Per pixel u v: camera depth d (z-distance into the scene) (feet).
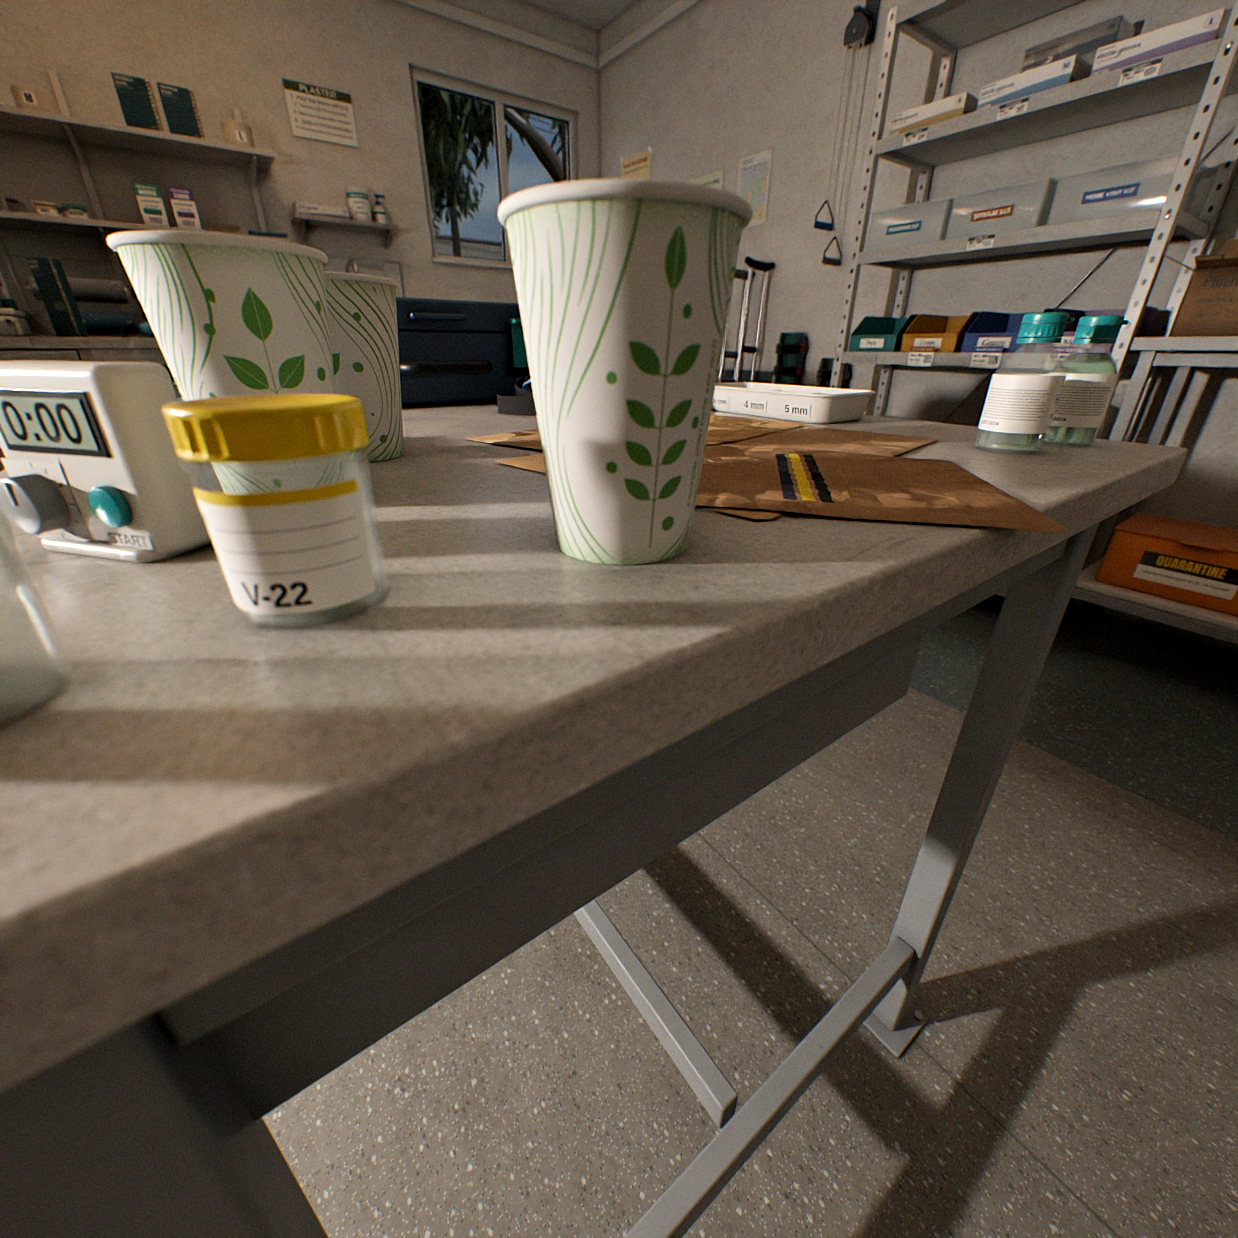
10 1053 0.257
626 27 10.111
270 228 8.828
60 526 0.651
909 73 6.720
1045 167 5.926
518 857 0.605
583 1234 1.919
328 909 0.334
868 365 8.009
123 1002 0.280
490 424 1.798
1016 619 1.643
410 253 10.096
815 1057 1.905
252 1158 0.555
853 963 2.768
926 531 0.761
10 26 6.756
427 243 10.203
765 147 8.477
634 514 0.606
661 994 2.088
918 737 4.380
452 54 9.452
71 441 0.596
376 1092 2.282
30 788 0.314
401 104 9.274
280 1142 2.138
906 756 4.175
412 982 0.675
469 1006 2.581
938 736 4.392
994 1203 1.992
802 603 0.549
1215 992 2.650
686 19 9.052
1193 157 4.233
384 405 1.177
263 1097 0.599
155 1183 0.442
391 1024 0.678
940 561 0.708
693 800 0.924
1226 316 4.326
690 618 0.514
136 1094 0.405
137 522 0.625
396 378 1.197
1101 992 2.648
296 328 0.773
